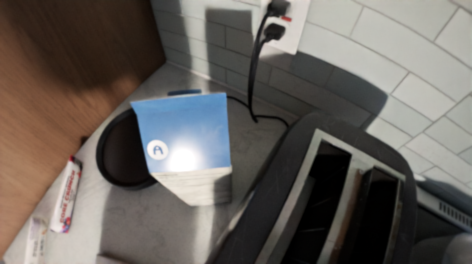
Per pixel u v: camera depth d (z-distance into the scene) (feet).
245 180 1.085
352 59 0.787
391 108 0.840
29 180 0.810
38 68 0.675
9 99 0.585
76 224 0.873
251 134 1.244
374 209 0.507
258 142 1.215
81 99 1.016
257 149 1.190
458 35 0.414
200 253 0.868
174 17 1.149
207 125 0.459
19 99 0.635
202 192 0.709
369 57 0.728
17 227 0.763
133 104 0.402
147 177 1.021
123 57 1.183
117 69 1.185
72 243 0.811
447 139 0.717
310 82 1.039
